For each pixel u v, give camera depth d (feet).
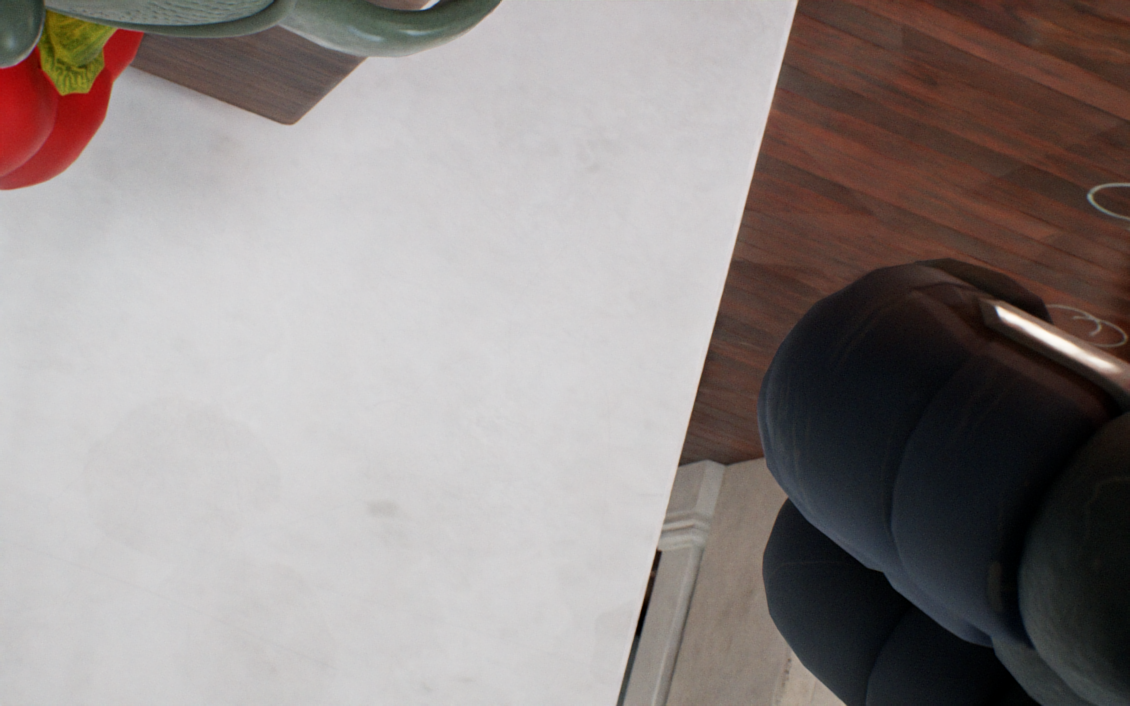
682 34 2.439
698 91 2.436
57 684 2.124
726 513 14.716
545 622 2.297
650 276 2.388
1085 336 10.524
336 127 2.290
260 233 2.248
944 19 7.735
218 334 2.220
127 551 2.162
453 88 2.339
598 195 2.380
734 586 14.234
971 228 9.573
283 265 2.252
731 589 14.260
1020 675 0.364
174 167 2.227
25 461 2.140
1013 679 0.412
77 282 2.179
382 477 2.258
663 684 14.720
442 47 2.341
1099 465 0.289
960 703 0.413
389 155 2.305
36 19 1.183
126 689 2.145
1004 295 0.331
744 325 11.807
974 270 0.336
